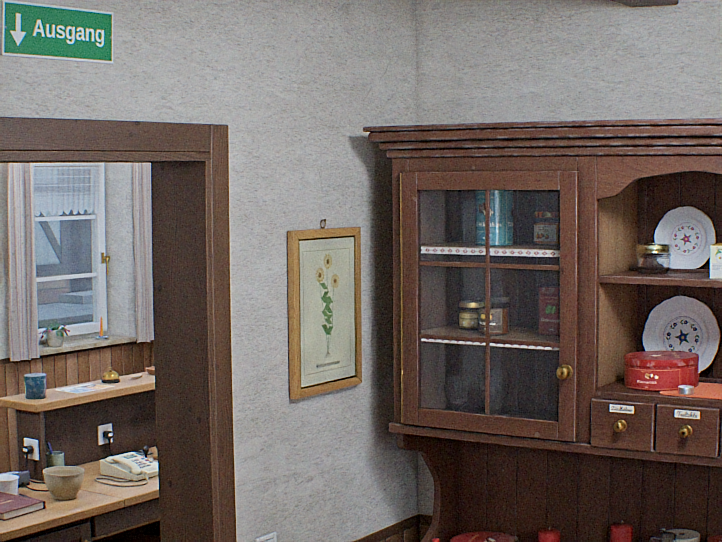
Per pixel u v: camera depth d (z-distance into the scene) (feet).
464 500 11.879
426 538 11.497
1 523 14.395
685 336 10.518
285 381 10.402
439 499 11.619
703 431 9.405
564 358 10.002
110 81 8.580
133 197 25.751
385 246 11.598
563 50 11.093
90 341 25.434
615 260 10.343
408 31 11.801
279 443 10.360
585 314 9.953
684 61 10.479
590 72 10.967
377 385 11.571
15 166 23.013
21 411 16.709
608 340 10.280
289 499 10.500
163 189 9.638
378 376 11.579
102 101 8.525
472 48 11.594
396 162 10.817
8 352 23.455
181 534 9.798
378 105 11.416
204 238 9.442
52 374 24.412
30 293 23.520
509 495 11.610
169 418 9.770
